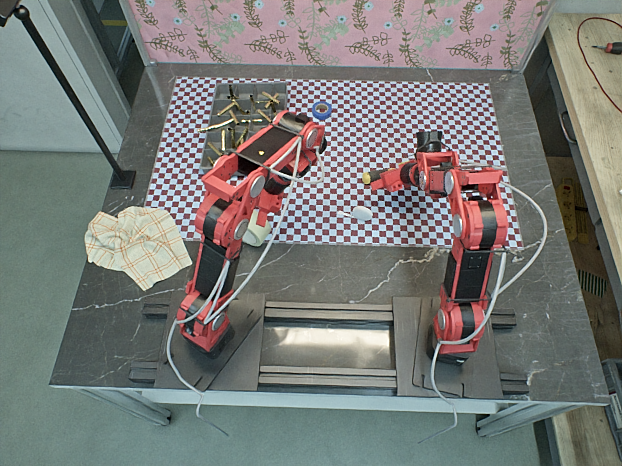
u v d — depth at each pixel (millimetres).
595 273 1820
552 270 1210
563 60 1469
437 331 984
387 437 1757
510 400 1052
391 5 1381
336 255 1231
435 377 1022
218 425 1778
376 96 1514
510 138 1427
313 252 1236
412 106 1492
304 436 1759
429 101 1503
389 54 1534
